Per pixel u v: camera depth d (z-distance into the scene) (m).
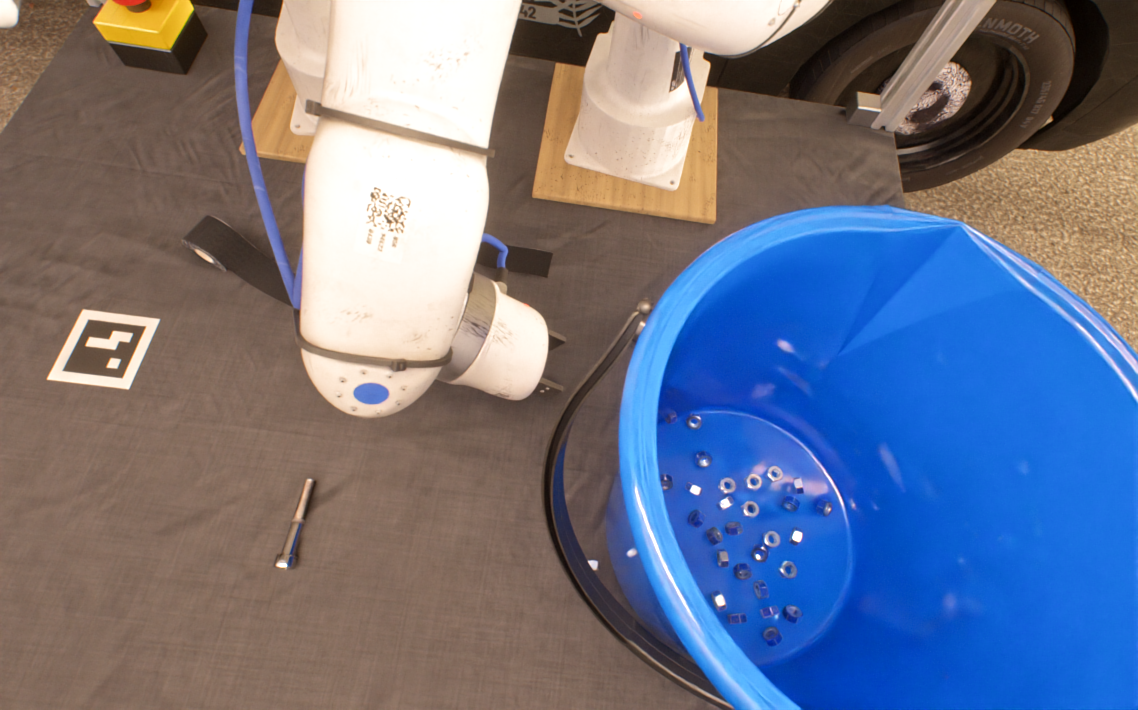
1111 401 0.289
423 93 0.248
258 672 0.423
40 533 0.446
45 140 0.591
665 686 0.443
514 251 0.589
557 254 0.593
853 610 0.454
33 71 1.701
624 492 0.239
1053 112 1.458
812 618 0.466
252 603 0.440
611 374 0.544
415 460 0.495
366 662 0.431
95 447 0.475
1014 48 1.322
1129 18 1.228
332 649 0.433
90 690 0.409
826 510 0.496
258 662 0.425
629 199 0.619
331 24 0.247
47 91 0.616
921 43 0.623
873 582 0.451
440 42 0.236
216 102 0.631
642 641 0.401
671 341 0.267
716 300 0.316
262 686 0.419
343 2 0.234
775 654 0.453
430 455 0.498
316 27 0.525
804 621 0.465
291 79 0.580
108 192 0.573
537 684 0.436
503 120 0.659
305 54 0.556
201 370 0.509
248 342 0.524
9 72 1.691
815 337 0.406
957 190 1.850
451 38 0.236
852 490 0.494
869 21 1.332
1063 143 1.611
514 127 0.656
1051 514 0.320
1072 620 0.284
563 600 0.461
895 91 0.661
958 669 0.318
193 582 0.442
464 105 0.260
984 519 0.364
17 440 0.472
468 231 0.262
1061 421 0.315
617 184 0.625
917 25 1.287
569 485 0.499
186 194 0.581
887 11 1.307
